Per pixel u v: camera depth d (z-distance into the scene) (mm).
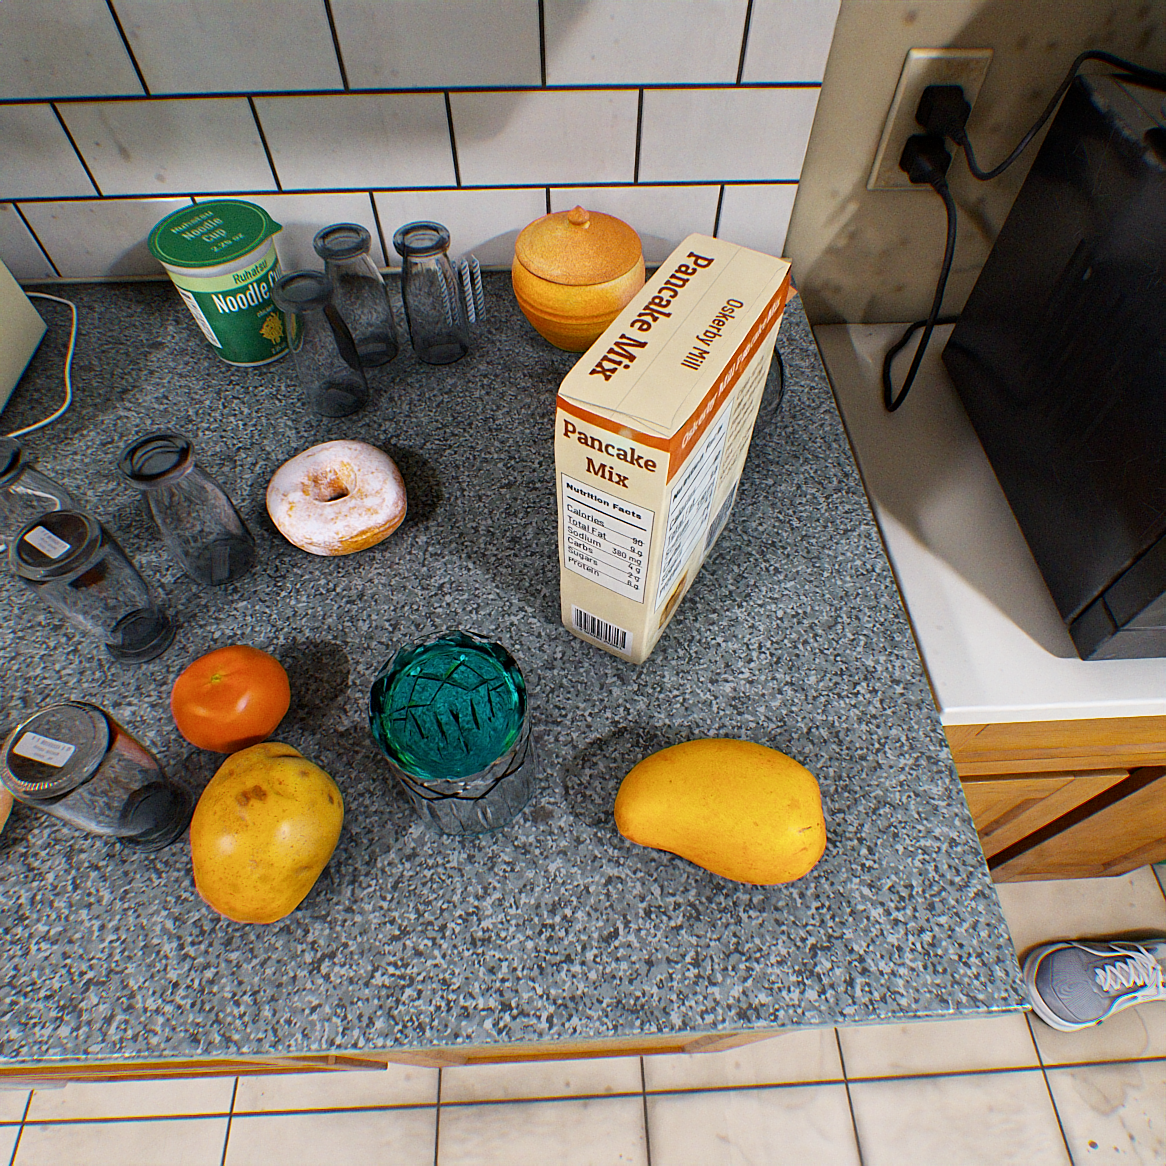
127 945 393
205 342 663
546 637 499
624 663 488
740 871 379
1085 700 557
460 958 391
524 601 514
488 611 510
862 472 685
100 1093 1117
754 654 492
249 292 588
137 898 406
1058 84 615
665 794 389
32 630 499
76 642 494
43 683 477
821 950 394
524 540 543
